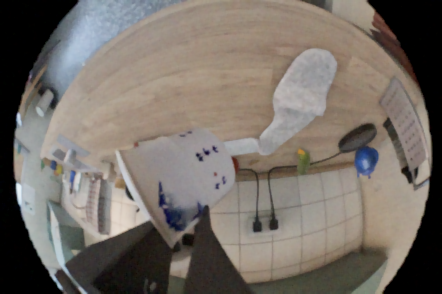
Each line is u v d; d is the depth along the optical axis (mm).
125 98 175
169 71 147
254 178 604
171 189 68
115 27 391
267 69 147
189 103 209
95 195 623
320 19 58
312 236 447
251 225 480
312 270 363
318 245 418
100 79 121
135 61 119
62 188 851
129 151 71
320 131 279
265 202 559
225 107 222
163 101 198
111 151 365
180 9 69
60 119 149
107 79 127
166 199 65
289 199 545
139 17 411
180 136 98
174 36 101
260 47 118
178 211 69
